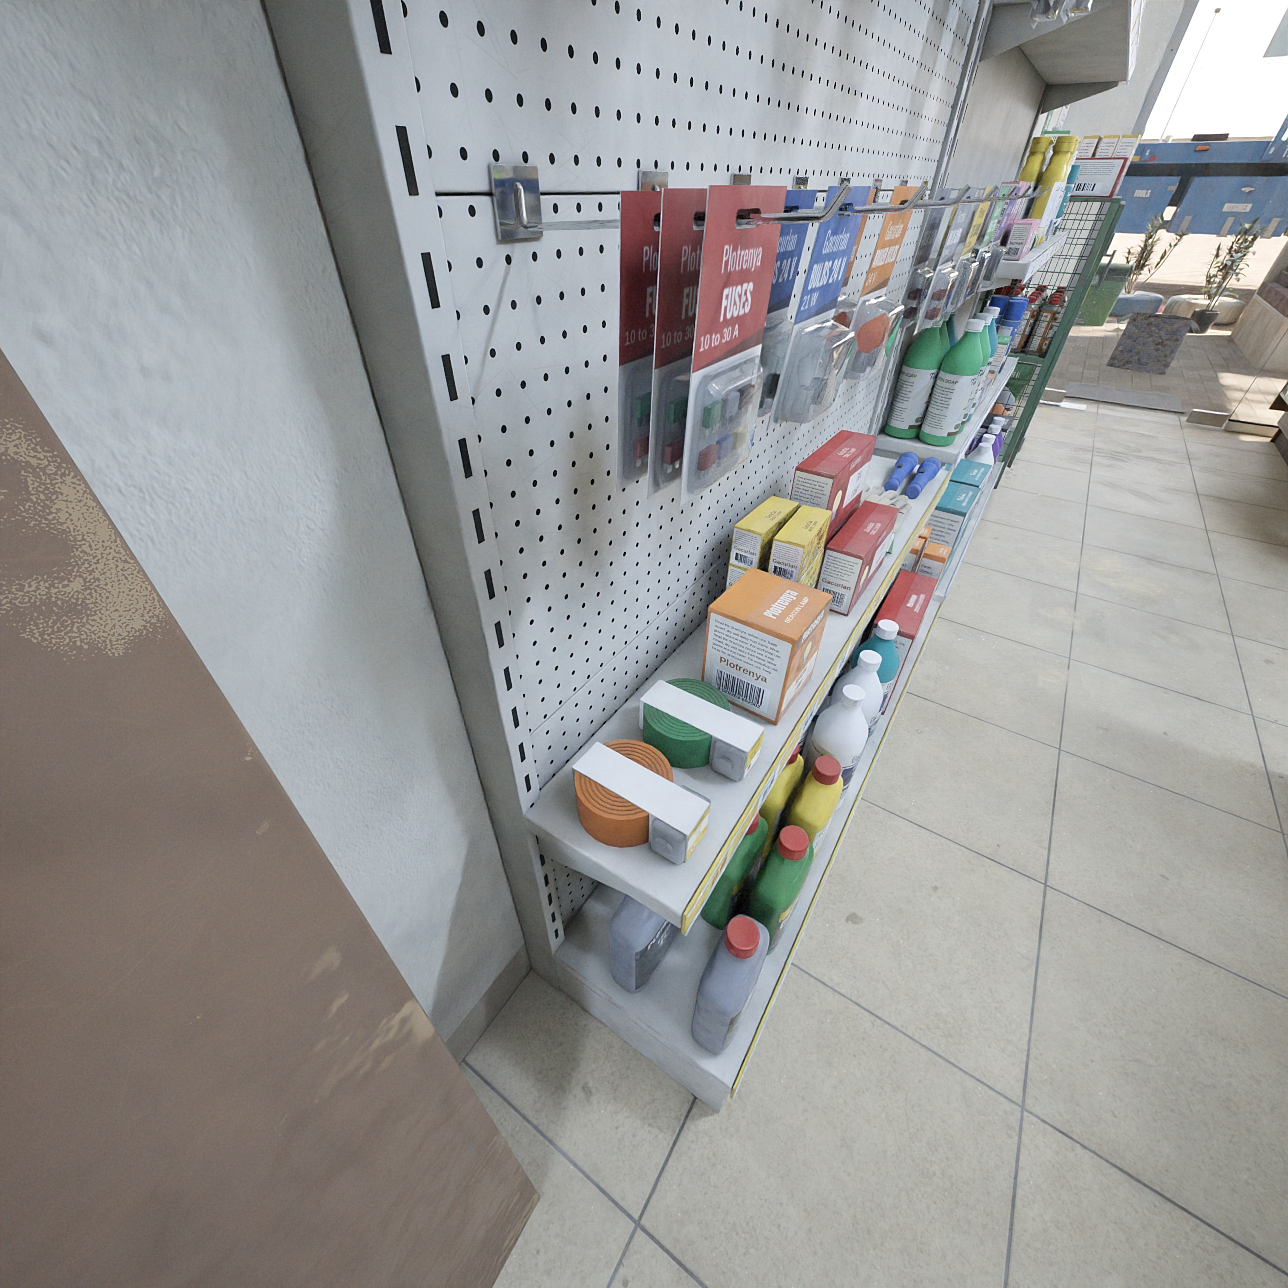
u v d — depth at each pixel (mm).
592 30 359
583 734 692
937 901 1058
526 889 744
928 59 862
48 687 133
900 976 957
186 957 187
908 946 995
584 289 431
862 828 1175
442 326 332
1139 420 3278
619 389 335
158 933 176
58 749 138
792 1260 705
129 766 153
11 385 113
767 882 756
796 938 867
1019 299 1891
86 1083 173
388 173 280
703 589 857
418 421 363
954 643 1656
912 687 1508
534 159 356
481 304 361
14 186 227
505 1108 813
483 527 416
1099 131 2826
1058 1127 809
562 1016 903
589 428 494
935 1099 830
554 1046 872
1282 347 4118
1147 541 2155
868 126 764
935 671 1559
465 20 295
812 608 686
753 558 774
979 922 1029
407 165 285
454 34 292
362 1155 323
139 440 285
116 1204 196
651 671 801
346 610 417
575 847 590
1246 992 950
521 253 372
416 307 315
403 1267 428
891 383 1400
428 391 343
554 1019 899
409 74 273
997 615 1768
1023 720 1421
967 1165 776
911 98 860
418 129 284
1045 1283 696
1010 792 1251
